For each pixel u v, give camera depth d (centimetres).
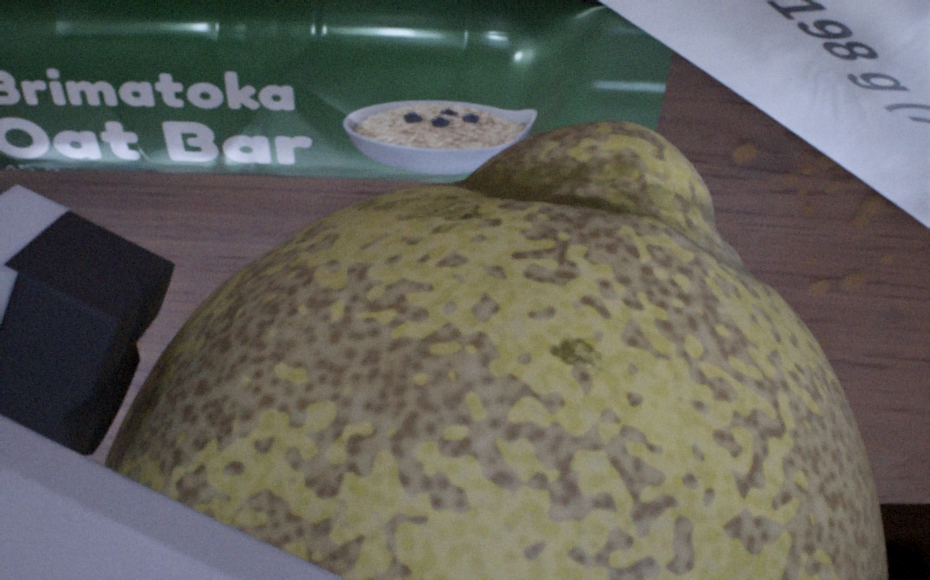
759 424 10.1
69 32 18.1
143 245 25.6
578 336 9.8
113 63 18.3
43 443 6.1
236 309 11.0
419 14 18.2
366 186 23.8
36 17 18.1
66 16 18.1
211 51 18.2
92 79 18.5
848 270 25.5
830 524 10.2
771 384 10.4
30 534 5.3
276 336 10.3
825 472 10.3
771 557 9.7
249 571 5.9
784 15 15.7
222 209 24.5
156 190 24.1
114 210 24.7
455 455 9.3
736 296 10.9
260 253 25.7
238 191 24.1
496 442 9.4
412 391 9.6
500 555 9.1
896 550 212.6
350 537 9.2
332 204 24.3
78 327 9.4
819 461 10.3
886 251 25.0
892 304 26.5
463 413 9.4
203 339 11.1
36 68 18.4
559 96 19.6
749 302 11.0
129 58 18.3
